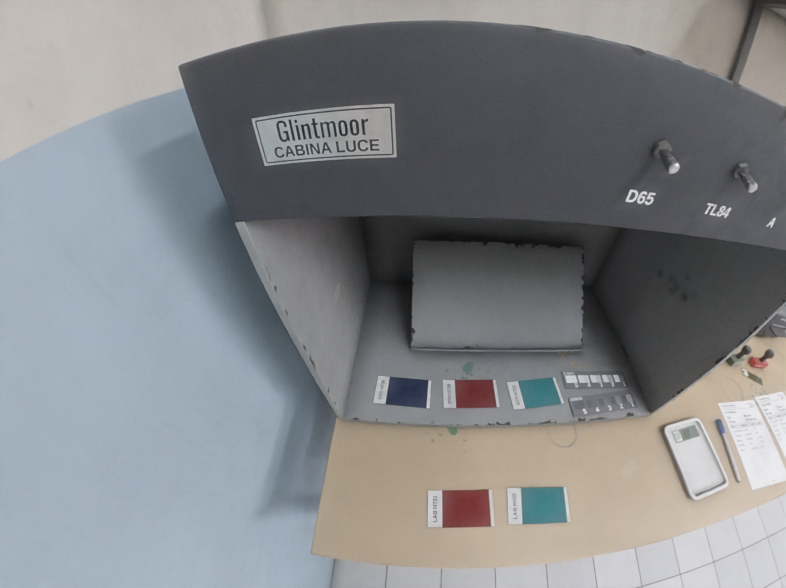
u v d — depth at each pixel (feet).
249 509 1.271
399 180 0.573
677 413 1.489
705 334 1.132
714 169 0.443
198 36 0.804
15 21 0.217
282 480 1.695
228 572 0.981
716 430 1.335
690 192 0.495
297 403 2.034
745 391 1.477
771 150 0.368
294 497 1.848
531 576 2.383
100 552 0.450
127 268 0.703
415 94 0.449
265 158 0.546
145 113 0.680
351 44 0.391
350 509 1.300
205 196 1.048
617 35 1.100
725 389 1.531
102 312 0.615
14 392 0.346
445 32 0.370
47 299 0.449
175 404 0.888
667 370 1.397
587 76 0.385
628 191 0.526
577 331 1.908
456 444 1.548
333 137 0.512
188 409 0.954
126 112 0.609
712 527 2.223
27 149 0.353
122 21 0.485
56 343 0.469
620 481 1.264
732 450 1.207
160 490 0.742
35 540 0.293
